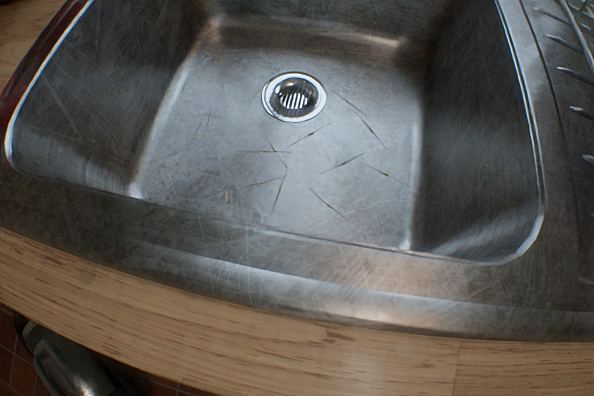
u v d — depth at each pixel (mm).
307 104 369
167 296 134
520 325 123
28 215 142
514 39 191
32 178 152
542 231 141
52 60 192
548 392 114
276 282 133
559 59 196
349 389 120
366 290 133
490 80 219
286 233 142
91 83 244
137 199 149
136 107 321
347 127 359
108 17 239
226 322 130
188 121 362
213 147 350
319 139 353
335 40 408
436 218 289
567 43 202
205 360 124
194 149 349
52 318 127
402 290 133
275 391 120
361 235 316
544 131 162
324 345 127
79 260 138
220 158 345
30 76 181
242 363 124
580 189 156
